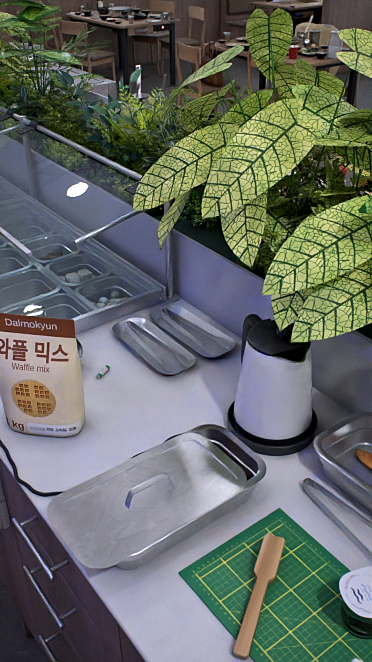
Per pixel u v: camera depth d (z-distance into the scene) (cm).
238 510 113.7
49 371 121.2
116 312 166.2
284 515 112.3
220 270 156.7
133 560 101.7
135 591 100.4
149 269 185.0
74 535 100.8
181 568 103.8
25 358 121.6
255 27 134.8
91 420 134.1
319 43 643.3
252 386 121.1
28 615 174.5
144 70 860.0
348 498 115.8
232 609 97.3
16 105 236.1
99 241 205.2
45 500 116.0
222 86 582.4
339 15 788.8
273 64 132.8
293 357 129.4
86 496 108.1
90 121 188.7
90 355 153.7
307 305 108.4
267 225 134.2
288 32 136.7
